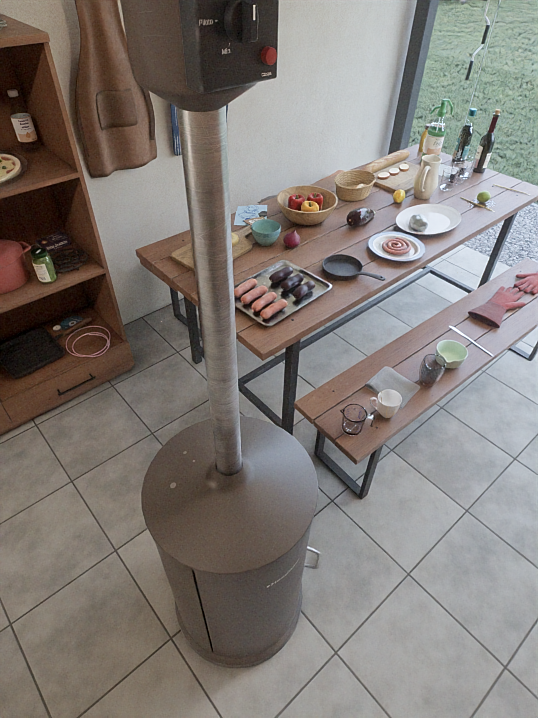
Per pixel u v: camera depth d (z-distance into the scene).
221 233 0.661
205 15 0.433
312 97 2.799
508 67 7.400
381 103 3.229
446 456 2.164
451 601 1.712
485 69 7.284
